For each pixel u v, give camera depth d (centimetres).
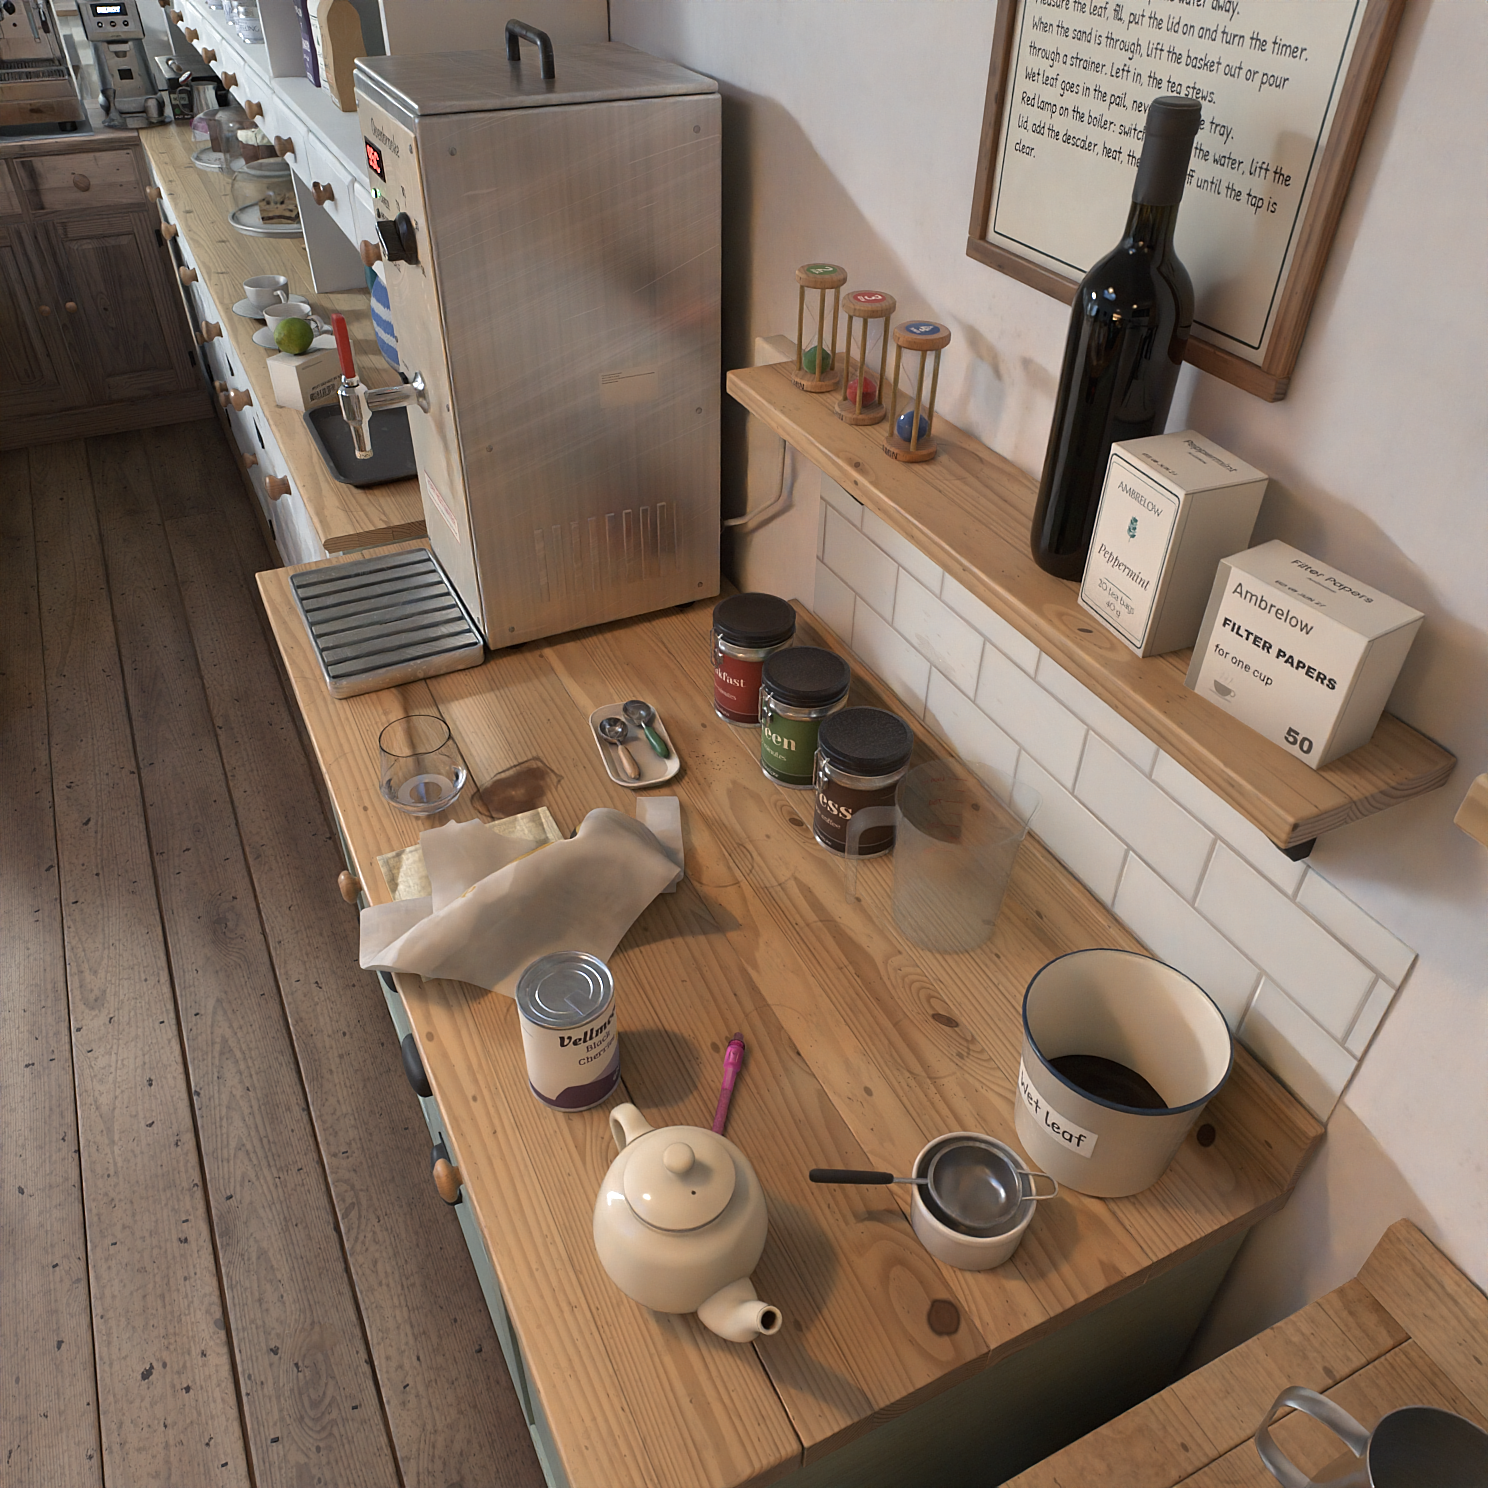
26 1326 172.7
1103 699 77.7
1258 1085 91.7
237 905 238.1
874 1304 85.2
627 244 124.4
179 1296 176.5
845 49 107.1
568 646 150.0
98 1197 188.7
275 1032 214.1
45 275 375.8
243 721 284.6
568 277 123.7
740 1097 98.6
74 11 658.5
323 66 210.9
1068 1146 88.9
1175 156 69.6
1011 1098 98.9
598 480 138.7
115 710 287.4
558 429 132.8
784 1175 93.1
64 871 244.8
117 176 368.5
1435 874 74.4
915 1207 88.0
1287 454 76.0
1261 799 67.5
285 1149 195.7
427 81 117.2
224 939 231.0
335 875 245.0
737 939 112.1
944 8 93.8
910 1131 96.3
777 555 148.2
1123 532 76.9
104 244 376.8
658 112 118.3
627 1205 80.5
